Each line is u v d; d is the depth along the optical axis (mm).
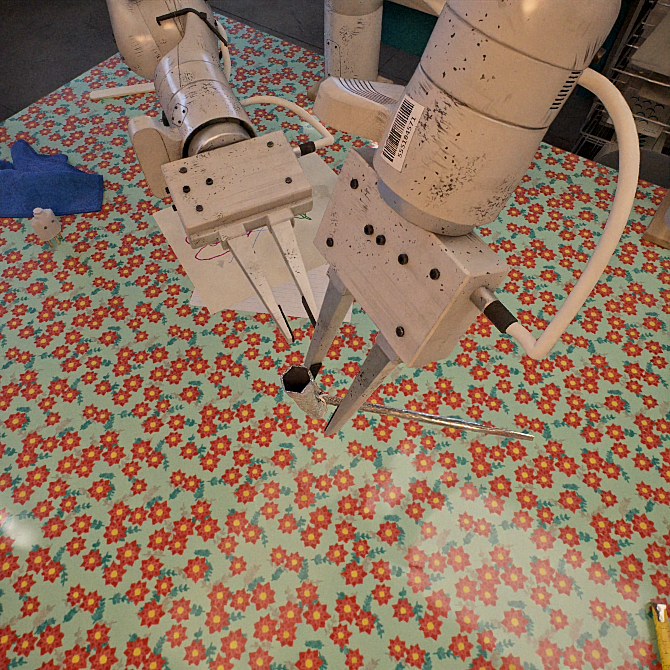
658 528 578
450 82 244
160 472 610
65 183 839
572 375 678
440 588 546
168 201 845
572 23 220
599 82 240
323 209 835
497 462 616
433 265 292
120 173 880
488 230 812
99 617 532
